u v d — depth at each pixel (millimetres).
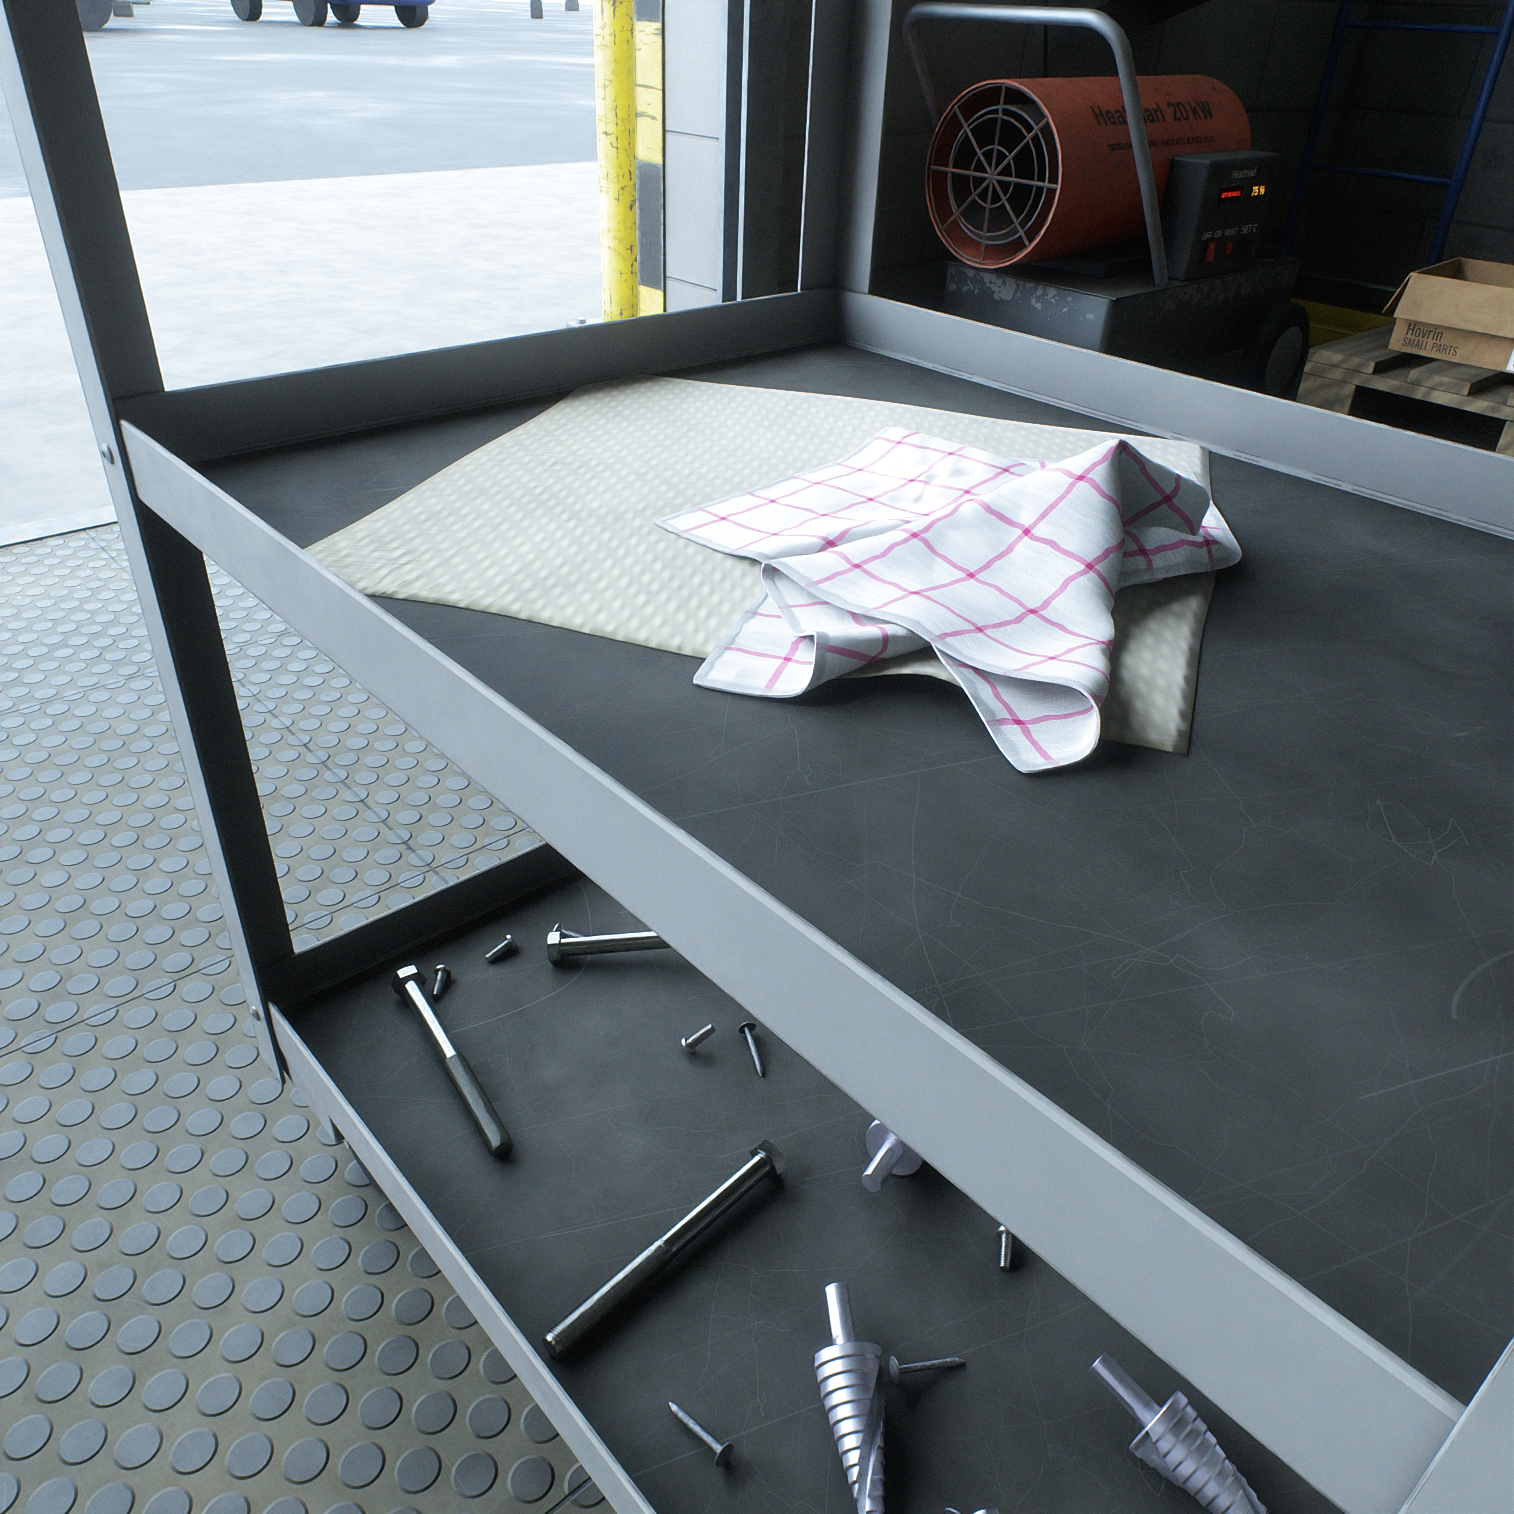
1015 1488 463
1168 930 271
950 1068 202
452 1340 672
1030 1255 549
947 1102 206
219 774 585
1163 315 2001
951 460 511
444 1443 625
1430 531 487
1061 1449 476
